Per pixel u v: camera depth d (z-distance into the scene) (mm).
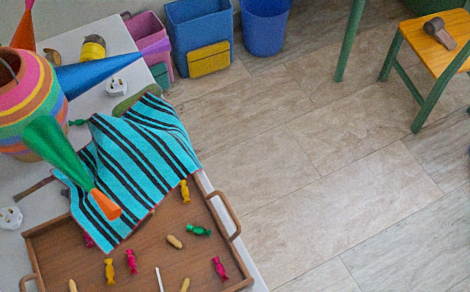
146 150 1009
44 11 1731
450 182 1799
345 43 1873
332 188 1804
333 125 1964
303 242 1689
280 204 1774
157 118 1128
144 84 1190
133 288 898
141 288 897
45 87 934
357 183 1812
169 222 972
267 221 1738
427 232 1690
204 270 914
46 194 1026
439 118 1967
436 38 1765
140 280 906
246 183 1828
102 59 1032
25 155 1043
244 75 2128
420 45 1747
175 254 933
